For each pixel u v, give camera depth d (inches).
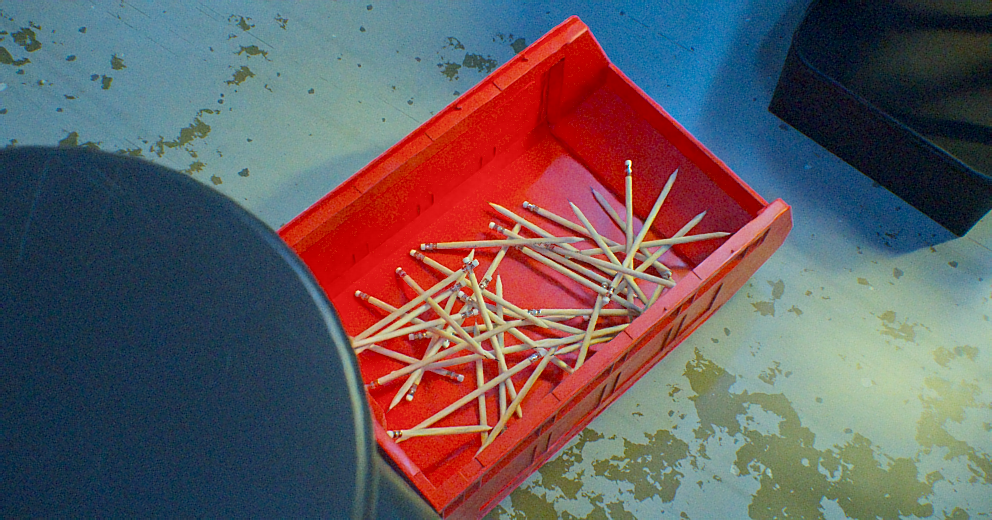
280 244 21.48
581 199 54.62
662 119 52.94
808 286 53.37
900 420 50.71
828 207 55.14
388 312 52.01
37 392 20.27
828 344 52.17
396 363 50.99
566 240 52.42
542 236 53.44
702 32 59.34
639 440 50.13
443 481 48.79
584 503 48.93
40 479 19.62
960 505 49.16
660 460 49.77
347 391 20.24
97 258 21.32
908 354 52.03
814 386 51.31
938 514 48.98
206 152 55.86
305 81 57.68
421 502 30.74
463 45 58.76
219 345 20.63
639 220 54.19
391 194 49.58
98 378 20.38
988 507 49.14
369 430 20.09
